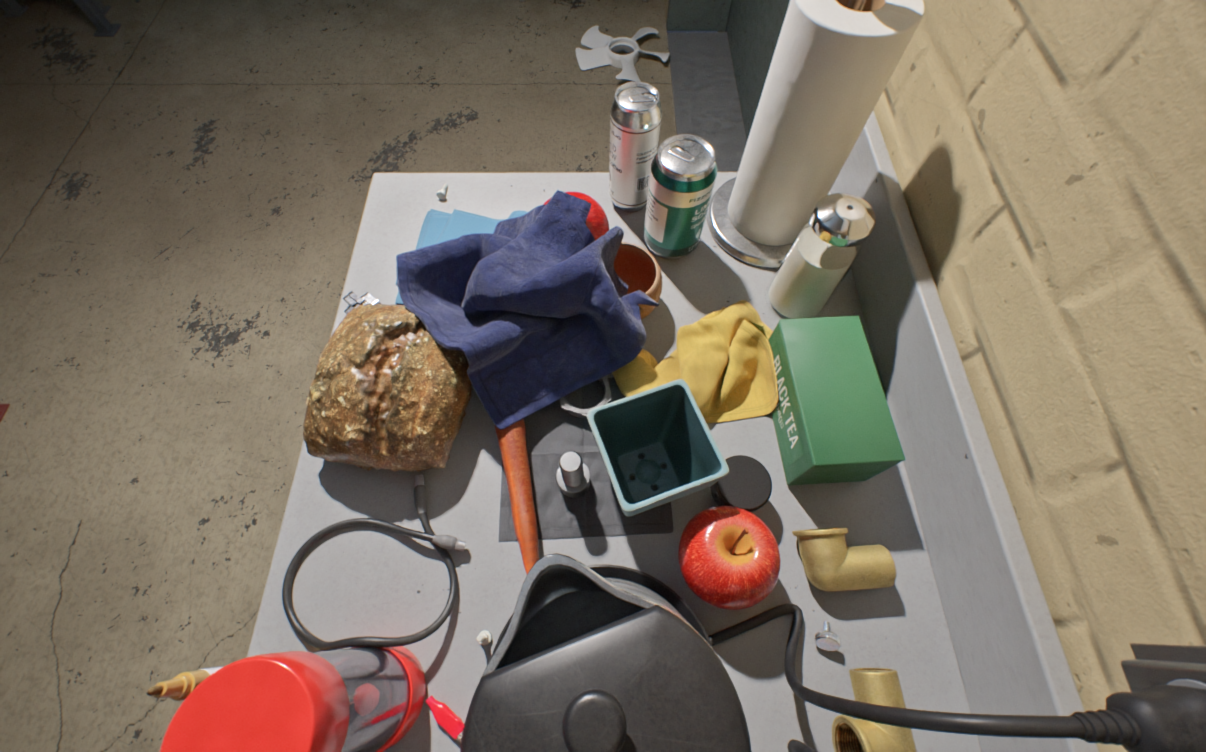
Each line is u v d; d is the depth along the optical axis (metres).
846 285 0.559
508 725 0.197
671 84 2.114
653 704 0.198
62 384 1.512
